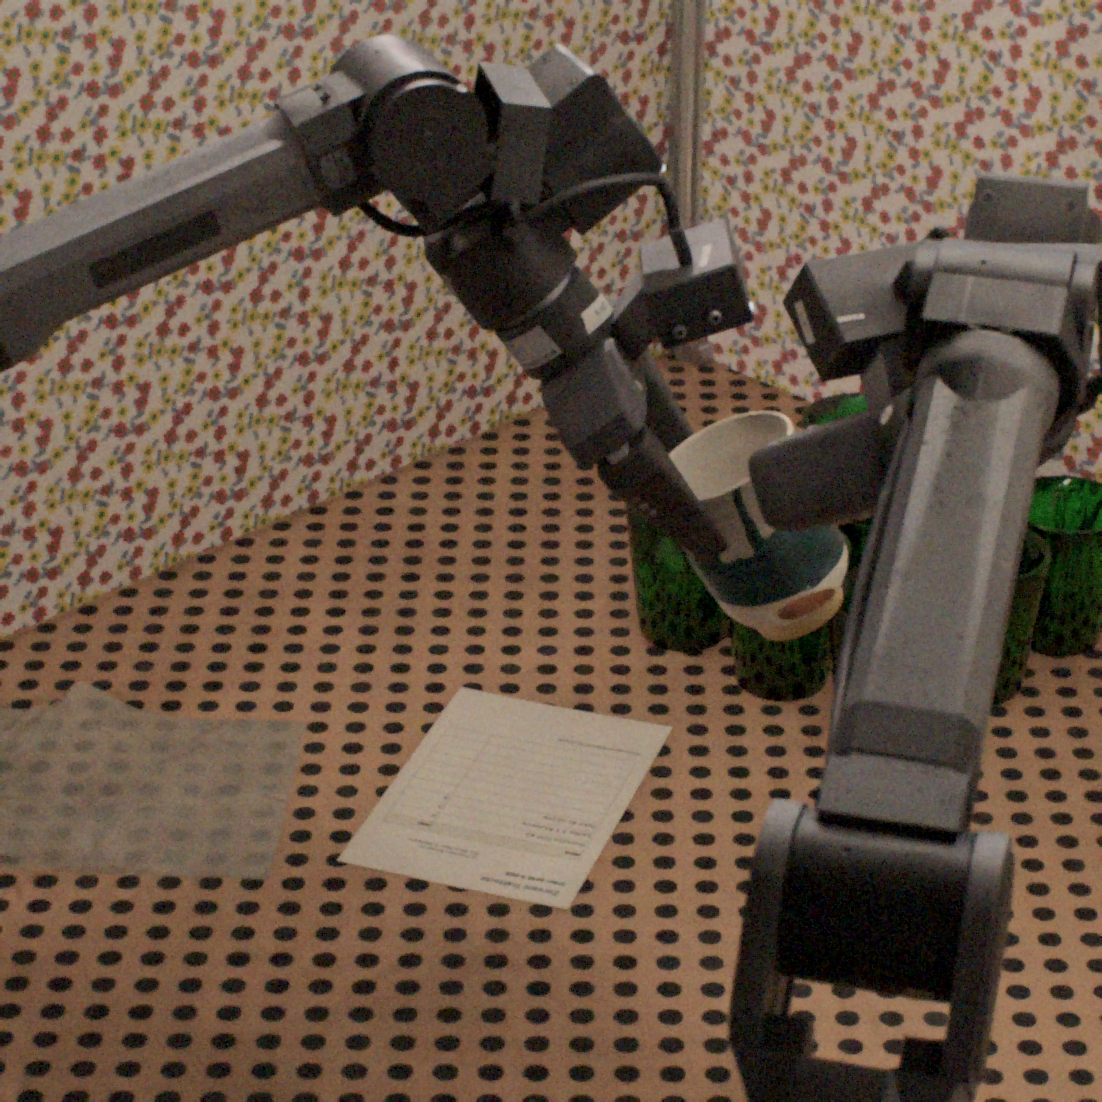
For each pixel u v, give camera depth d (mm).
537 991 1607
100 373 1926
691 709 1869
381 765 1810
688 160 2254
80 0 1805
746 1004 940
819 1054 1559
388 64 1286
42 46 1797
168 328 1955
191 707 1870
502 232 1319
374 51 1301
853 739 974
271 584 2013
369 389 2117
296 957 1635
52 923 1662
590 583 2015
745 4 2174
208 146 1297
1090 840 1738
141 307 1931
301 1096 1527
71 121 1834
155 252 1269
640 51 2198
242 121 1937
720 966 1628
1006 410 1069
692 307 1338
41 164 1829
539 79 1335
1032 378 1077
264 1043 1566
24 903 1680
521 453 2192
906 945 936
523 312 1342
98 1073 1544
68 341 1897
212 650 1934
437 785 1788
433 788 1785
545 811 1764
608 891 1691
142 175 1291
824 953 946
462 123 1285
